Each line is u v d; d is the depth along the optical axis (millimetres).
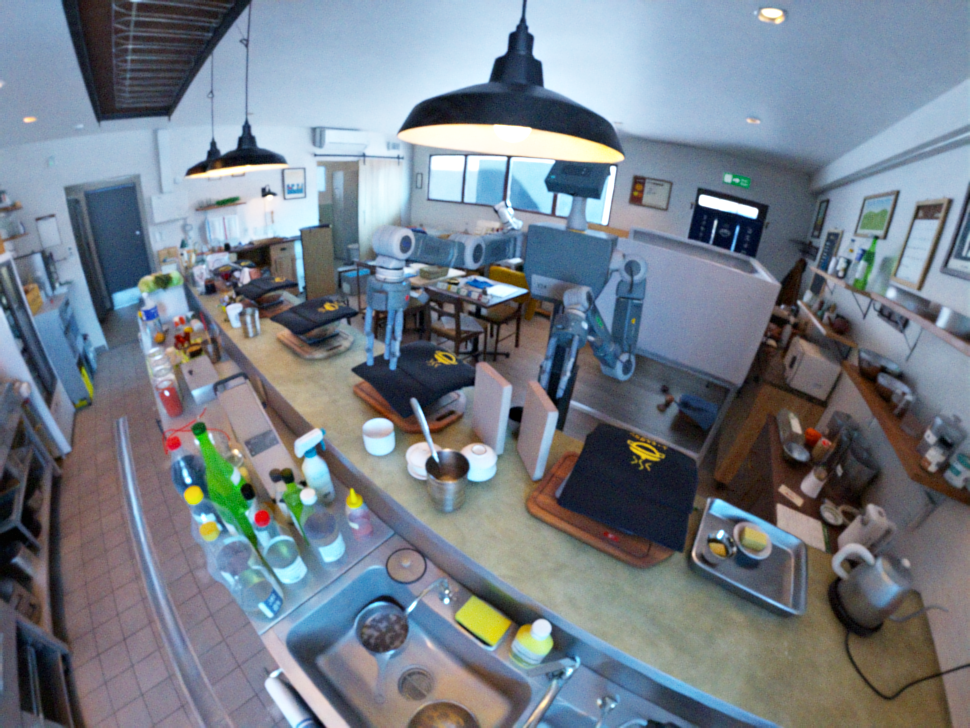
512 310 3513
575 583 602
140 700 668
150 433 1971
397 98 2772
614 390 3185
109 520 1294
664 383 3382
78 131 1728
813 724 291
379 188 5407
